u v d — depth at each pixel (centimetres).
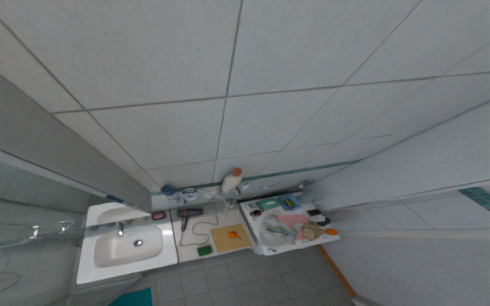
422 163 51.3
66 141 20.6
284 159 50.3
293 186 100.3
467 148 42.5
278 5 13.6
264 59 17.9
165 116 23.4
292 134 35.8
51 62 14.5
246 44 16.1
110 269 74.7
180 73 17.7
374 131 42.6
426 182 51.7
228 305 129.7
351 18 15.6
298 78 21.3
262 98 23.6
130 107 20.8
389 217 89.0
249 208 92.5
